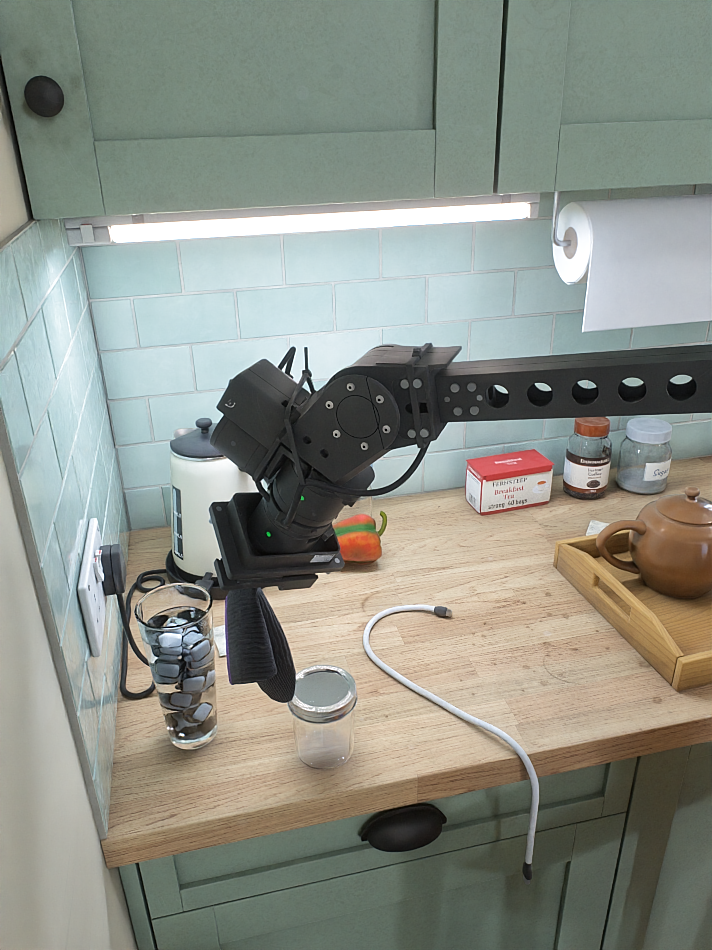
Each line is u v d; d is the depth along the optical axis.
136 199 0.763
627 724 0.843
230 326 1.155
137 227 0.801
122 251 1.075
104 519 0.983
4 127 0.693
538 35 0.782
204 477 1.023
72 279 0.959
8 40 0.683
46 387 0.701
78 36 0.700
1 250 0.592
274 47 0.740
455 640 0.984
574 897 1.011
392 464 1.323
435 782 0.794
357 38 0.753
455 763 0.799
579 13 0.789
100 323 1.110
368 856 0.881
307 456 0.515
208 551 1.061
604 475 1.305
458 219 0.874
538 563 1.145
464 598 1.068
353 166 0.796
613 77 0.825
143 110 0.738
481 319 1.244
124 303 1.105
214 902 0.856
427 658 0.953
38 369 0.674
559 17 0.779
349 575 1.129
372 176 0.805
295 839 0.853
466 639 0.985
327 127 0.782
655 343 1.337
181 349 1.153
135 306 1.111
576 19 0.791
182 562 1.088
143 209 0.769
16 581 0.540
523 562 1.148
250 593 0.662
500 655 0.955
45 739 0.567
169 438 1.210
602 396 0.452
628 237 0.974
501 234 1.189
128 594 1.088
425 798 0.801
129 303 1.107
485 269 1.208
